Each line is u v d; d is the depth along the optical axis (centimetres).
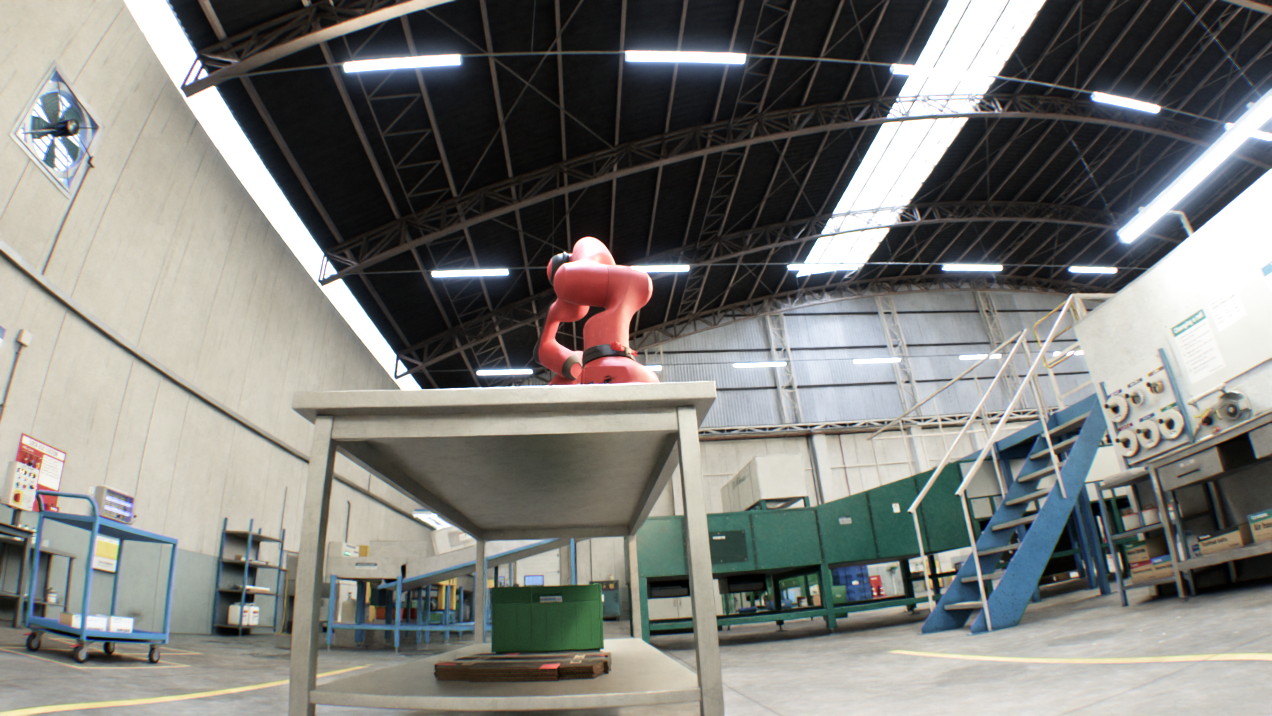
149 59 553.7
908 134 1533.2
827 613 531.1
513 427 119.5
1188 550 274.4
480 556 282.2
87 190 478.3
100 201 499.7
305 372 999.8
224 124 739.0
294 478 937.1
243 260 798.5
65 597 388.2
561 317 191.9
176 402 635.6
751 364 1575.2
